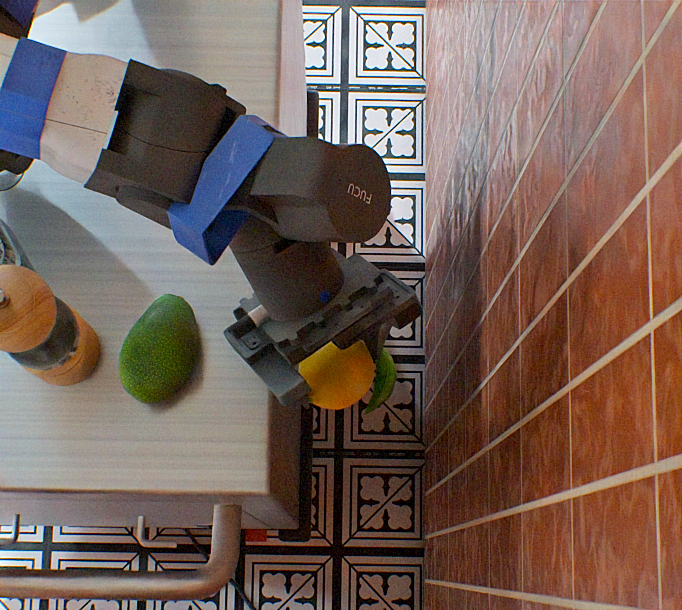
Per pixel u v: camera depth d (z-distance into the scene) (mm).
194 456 1004
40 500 1122
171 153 732
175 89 737
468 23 1483
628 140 659
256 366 853
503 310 1135
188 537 2041
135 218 1039
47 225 1038
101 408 1011
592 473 736
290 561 2036
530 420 970
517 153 1063
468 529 1394
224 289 1029
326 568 2035
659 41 598
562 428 834
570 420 807
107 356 1018
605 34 720
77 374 989
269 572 2033
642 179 627
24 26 853
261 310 842
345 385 920
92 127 720
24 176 1045
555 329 867
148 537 2041
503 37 1166
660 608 580
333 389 918
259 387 1015
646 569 607
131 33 1069
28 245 1034
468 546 1391
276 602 2024
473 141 1408
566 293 828
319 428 2076
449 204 1693
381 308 835
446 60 1777
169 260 1033
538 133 954
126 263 1032
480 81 1348
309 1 2212
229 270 1032
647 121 619
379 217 764
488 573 1212
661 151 591
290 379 824
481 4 1351
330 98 2180
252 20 1072
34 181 1044
